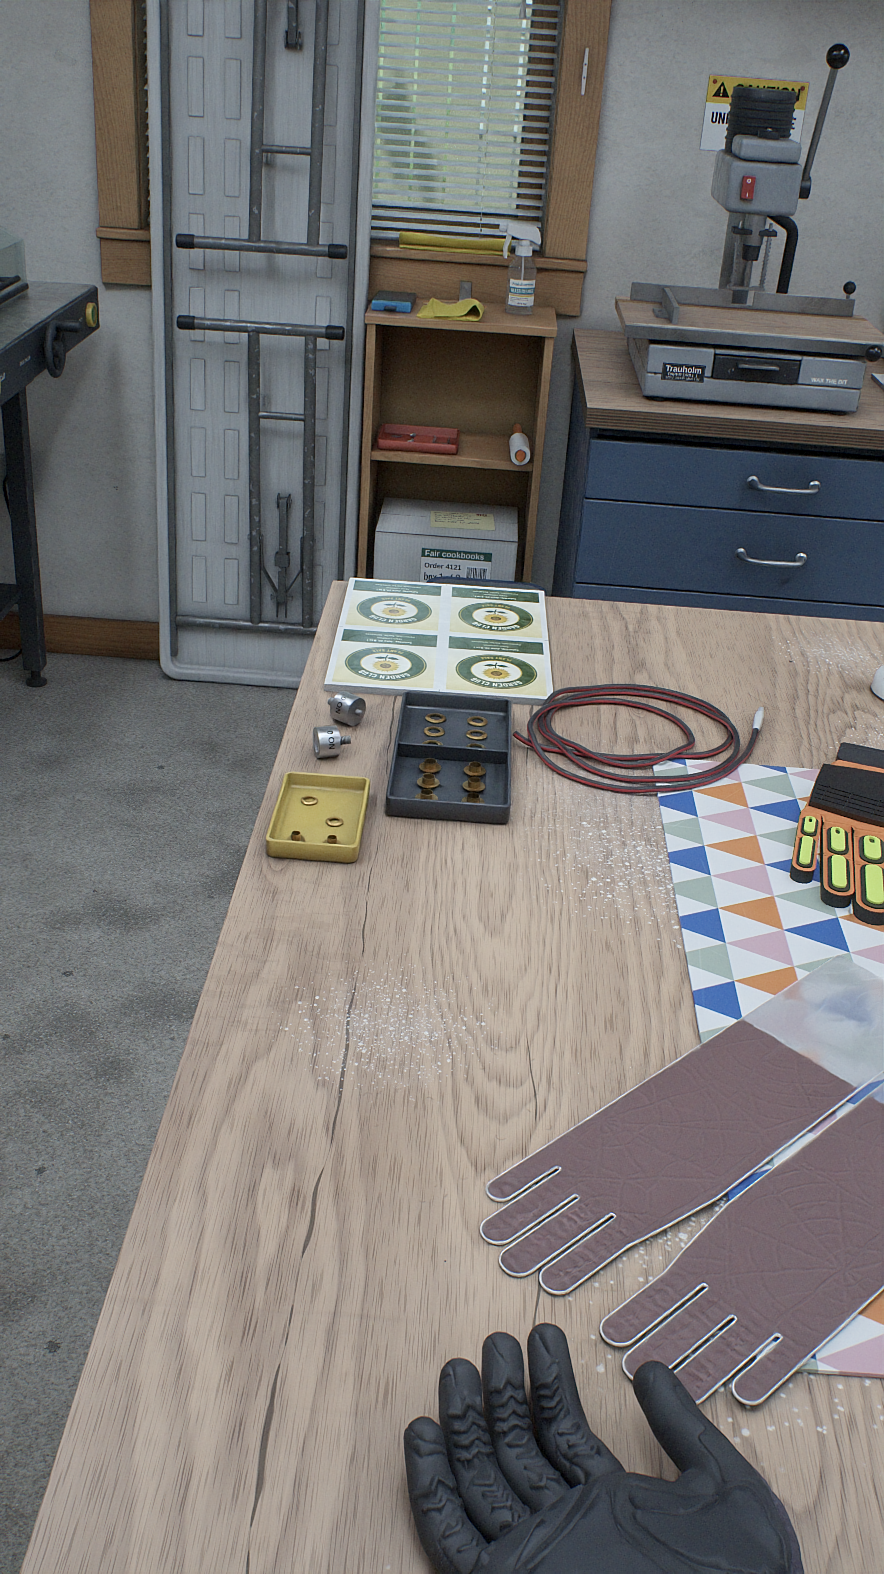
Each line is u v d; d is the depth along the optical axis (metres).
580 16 2.732
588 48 2.740
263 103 2.764
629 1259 0.746
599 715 1.320
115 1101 2.090
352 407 3.054
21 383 2.494
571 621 1.517
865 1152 0.814
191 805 2.856
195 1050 0.872
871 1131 0.830
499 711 1.302
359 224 2.889
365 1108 0.836
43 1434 1.601
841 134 2.827
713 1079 0.867
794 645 1.498
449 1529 0.582
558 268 2.952
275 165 2.868
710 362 2.447
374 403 2.946
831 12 2.722
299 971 0.948
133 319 3.075
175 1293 0.708
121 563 3.352
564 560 2.884
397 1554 0.595
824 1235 0.758
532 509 2.992
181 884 2.605
